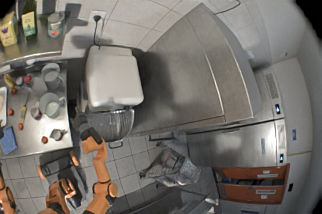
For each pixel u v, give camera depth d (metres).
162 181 1.821
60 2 0.259
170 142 2.420
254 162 1.476
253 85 0.601
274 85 1.125
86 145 0.546
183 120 0.743
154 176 1.689
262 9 0.381
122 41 0.752
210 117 0.594
